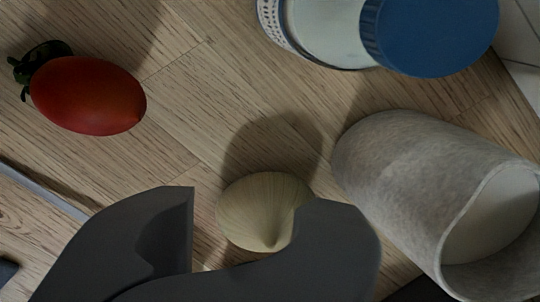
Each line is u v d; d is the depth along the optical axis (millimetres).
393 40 210
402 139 354
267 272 134
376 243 156
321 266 138
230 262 448
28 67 328
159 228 168
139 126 379
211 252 440
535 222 349
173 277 129
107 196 396
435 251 283
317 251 146
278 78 388
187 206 183
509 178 333
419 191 307
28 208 386
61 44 336
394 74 408
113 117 305
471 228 344
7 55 338
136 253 139
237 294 124
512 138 462
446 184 293
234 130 397
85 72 302
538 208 348
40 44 334
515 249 351
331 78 398
